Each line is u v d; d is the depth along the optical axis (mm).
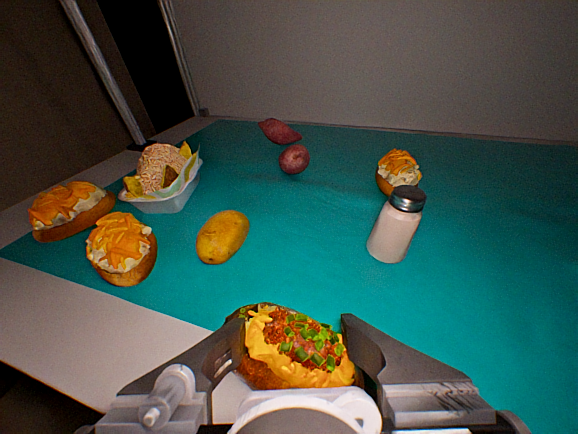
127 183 350
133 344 234
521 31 493
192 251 329
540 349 220
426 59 570
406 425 83
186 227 370
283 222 374
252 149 605
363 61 611
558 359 213
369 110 689
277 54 661
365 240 338
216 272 299
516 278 281
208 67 746
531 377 202
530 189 429
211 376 126
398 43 566
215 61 726
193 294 276
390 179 389
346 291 274
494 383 200
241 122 784
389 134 664
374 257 304
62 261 321
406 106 653
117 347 232
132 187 357
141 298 273
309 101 723
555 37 484
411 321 244
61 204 326
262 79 721
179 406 90
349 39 589
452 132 662
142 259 275
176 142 659
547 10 463
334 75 654
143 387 98
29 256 330
